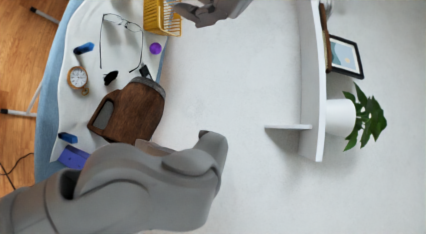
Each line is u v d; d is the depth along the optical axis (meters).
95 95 0.329
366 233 0.410
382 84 0.440
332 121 0.369
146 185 0.087
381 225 0.390
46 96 0.221
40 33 0.623
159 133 0.725
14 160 0.563
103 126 0.361
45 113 0.222
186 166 0.107
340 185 0.476
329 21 0.520
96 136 0.343
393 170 0.402
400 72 0.408
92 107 0.325
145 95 0.349
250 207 0.576
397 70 0.413
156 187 0.090
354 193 0.453
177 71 0.722
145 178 0.086
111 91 0.374
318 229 0.482
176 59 0.730
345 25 0.497
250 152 0.595
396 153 0.403
